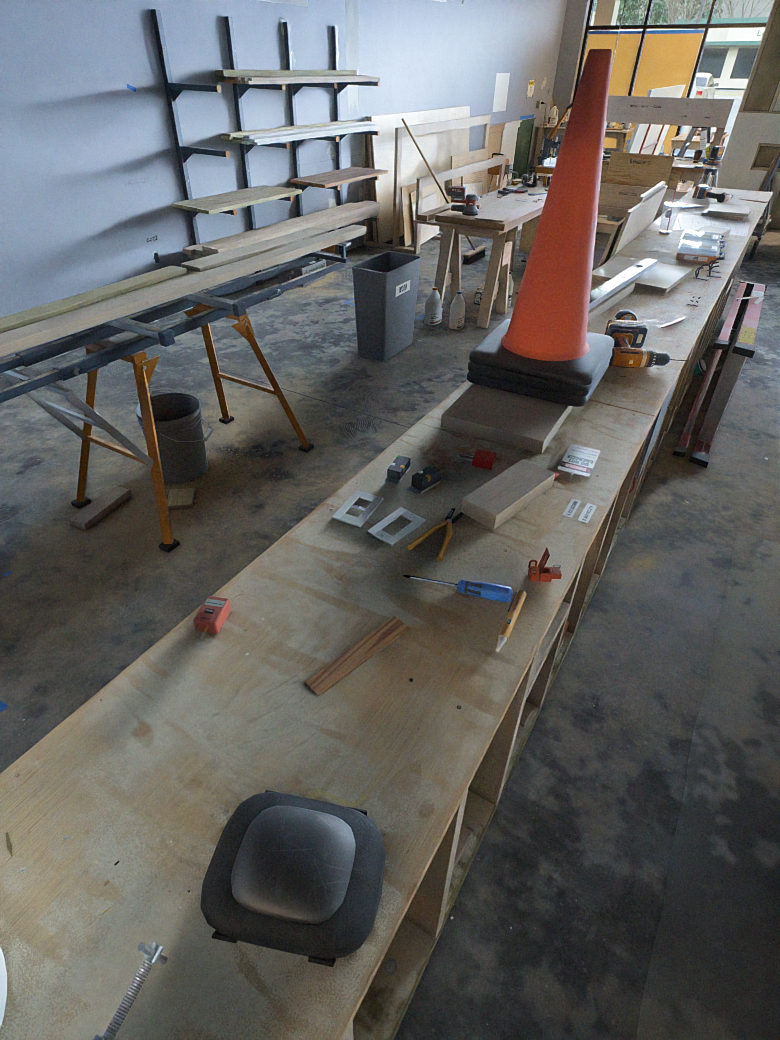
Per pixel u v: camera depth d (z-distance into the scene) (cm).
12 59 347.9
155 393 383.6
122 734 86.7
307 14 521.7
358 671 96.2
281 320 495.3
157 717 89.0
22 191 373.4
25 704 199.2
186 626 103.2
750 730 196.5
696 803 176.7
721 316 518.6
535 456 150.2
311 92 554.6
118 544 264.6
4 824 76.6
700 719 199.3
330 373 413.6
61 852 74.0
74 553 259.4
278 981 64.1
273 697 92.0
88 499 287.1
